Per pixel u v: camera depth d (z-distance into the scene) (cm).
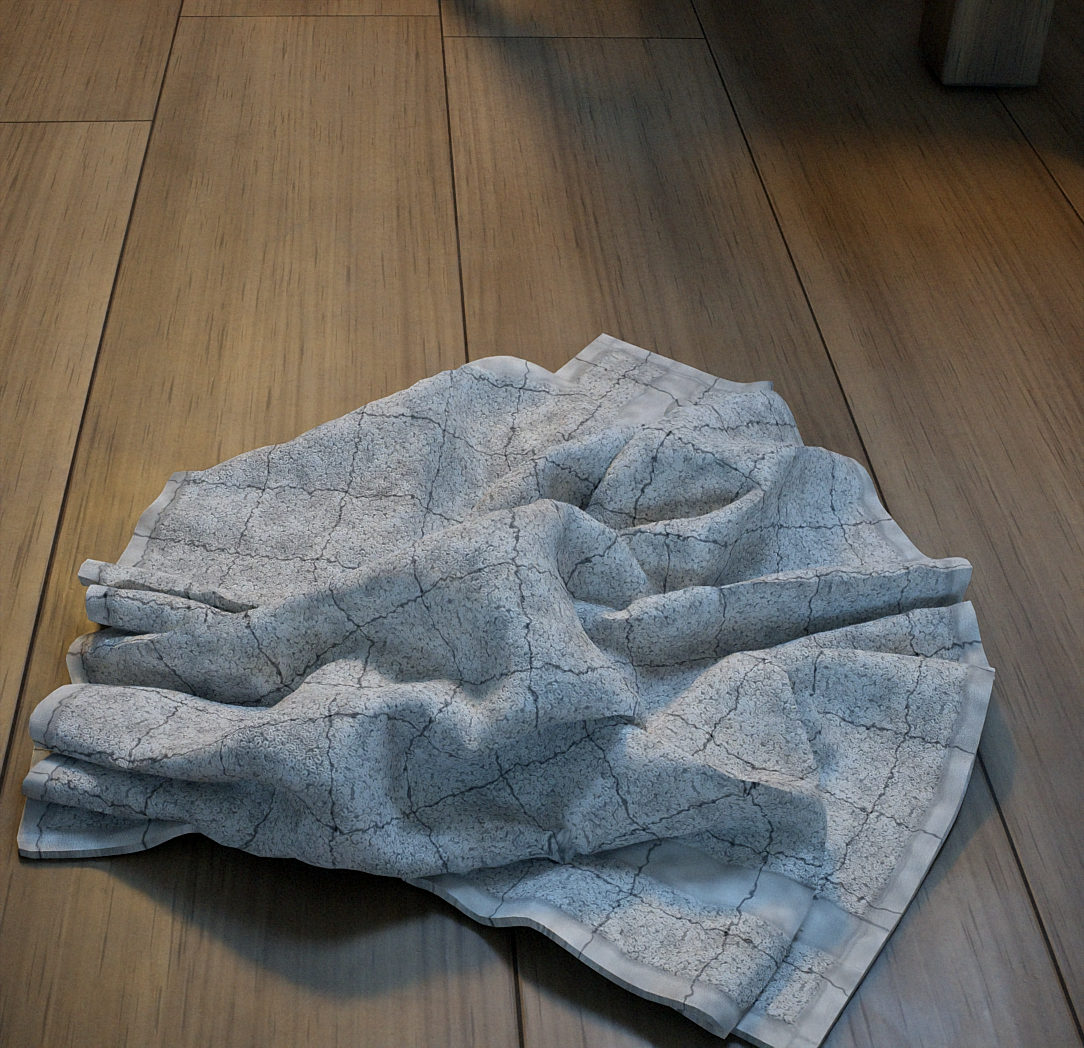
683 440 73.2
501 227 99.2
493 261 96.0
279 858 61.8
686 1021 56.9
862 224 101.1
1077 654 71.9
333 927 59.5
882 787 65.0
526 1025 56.6
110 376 85.8
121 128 107.9
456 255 96.4
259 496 76.5
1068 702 69.6
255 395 84.9
